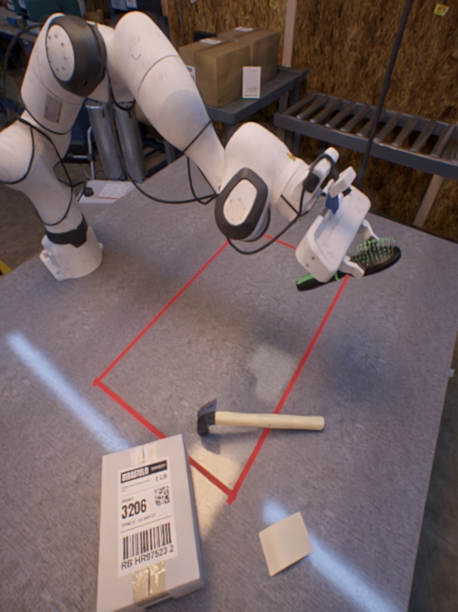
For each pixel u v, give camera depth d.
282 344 0.854
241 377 0.793
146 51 0.540
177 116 0.568
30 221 2.578
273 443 0.693
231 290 0.978
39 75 0.653
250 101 1.816
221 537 0.587
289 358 0.827
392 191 2.283
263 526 0.597
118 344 0.853
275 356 0.831
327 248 0.533
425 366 0.812
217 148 0.657
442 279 1.010
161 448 0.583
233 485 0.641
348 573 0.555
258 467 0.662
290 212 0.564
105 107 2.145
